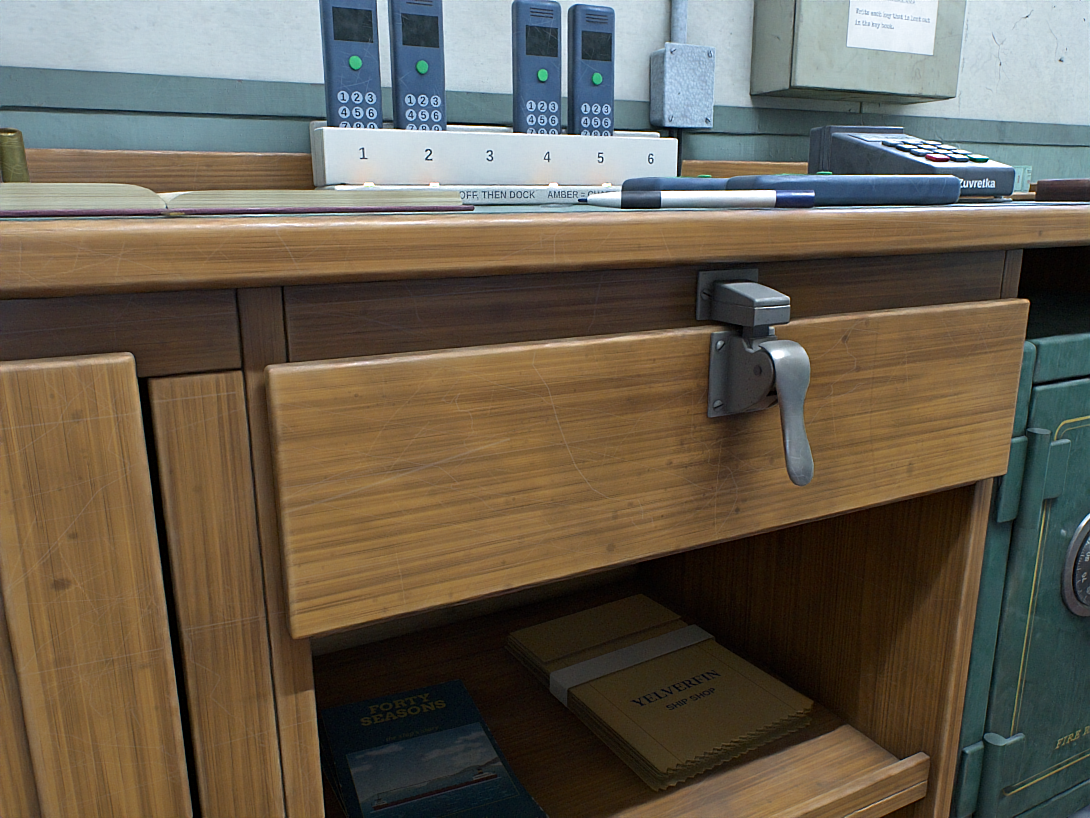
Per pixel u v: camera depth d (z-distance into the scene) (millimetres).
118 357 345
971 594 681
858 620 779
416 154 754
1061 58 1306
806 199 499
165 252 340
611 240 434
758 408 507
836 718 814
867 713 783
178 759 392
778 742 778
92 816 380
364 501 407
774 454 525
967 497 662
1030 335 690
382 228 378
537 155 807
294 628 405
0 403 329
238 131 797
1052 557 733
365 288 401
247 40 784
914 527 711
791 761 752
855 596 779
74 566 354
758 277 509
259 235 355
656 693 821
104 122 746
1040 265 1055
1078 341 684
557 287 448
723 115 1038
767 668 901
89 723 370
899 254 537
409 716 801
